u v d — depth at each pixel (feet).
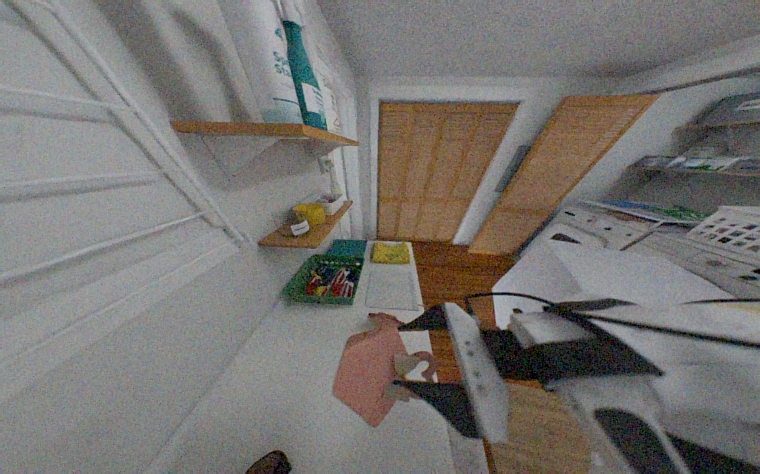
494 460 0.972
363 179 6.181
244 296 1.414
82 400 0.667
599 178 5.625
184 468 0.966
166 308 0.905
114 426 0.757
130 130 0.731
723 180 4.340
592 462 0.968
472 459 2.059
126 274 0.719
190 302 1.017
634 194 5.899
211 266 1.071
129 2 0.699
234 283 1.308
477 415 0.448
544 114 4.537
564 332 0.448
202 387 1.131
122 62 0.695
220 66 1.073
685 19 2.278
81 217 0.631
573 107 3.864
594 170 5.456
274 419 1.149
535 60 3.344
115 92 0.684
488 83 4.177
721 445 0.394
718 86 3.964
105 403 0.725
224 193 1.169
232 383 1.320
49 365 0.566
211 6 0.996
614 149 5.004
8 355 0.502
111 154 0.687
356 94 4.482
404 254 2.830
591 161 4.520
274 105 0.824
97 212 0.665
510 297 4.268
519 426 1.097
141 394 0.836
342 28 2.606
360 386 0.587
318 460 1.001
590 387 0.365
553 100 4.326
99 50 0.640
